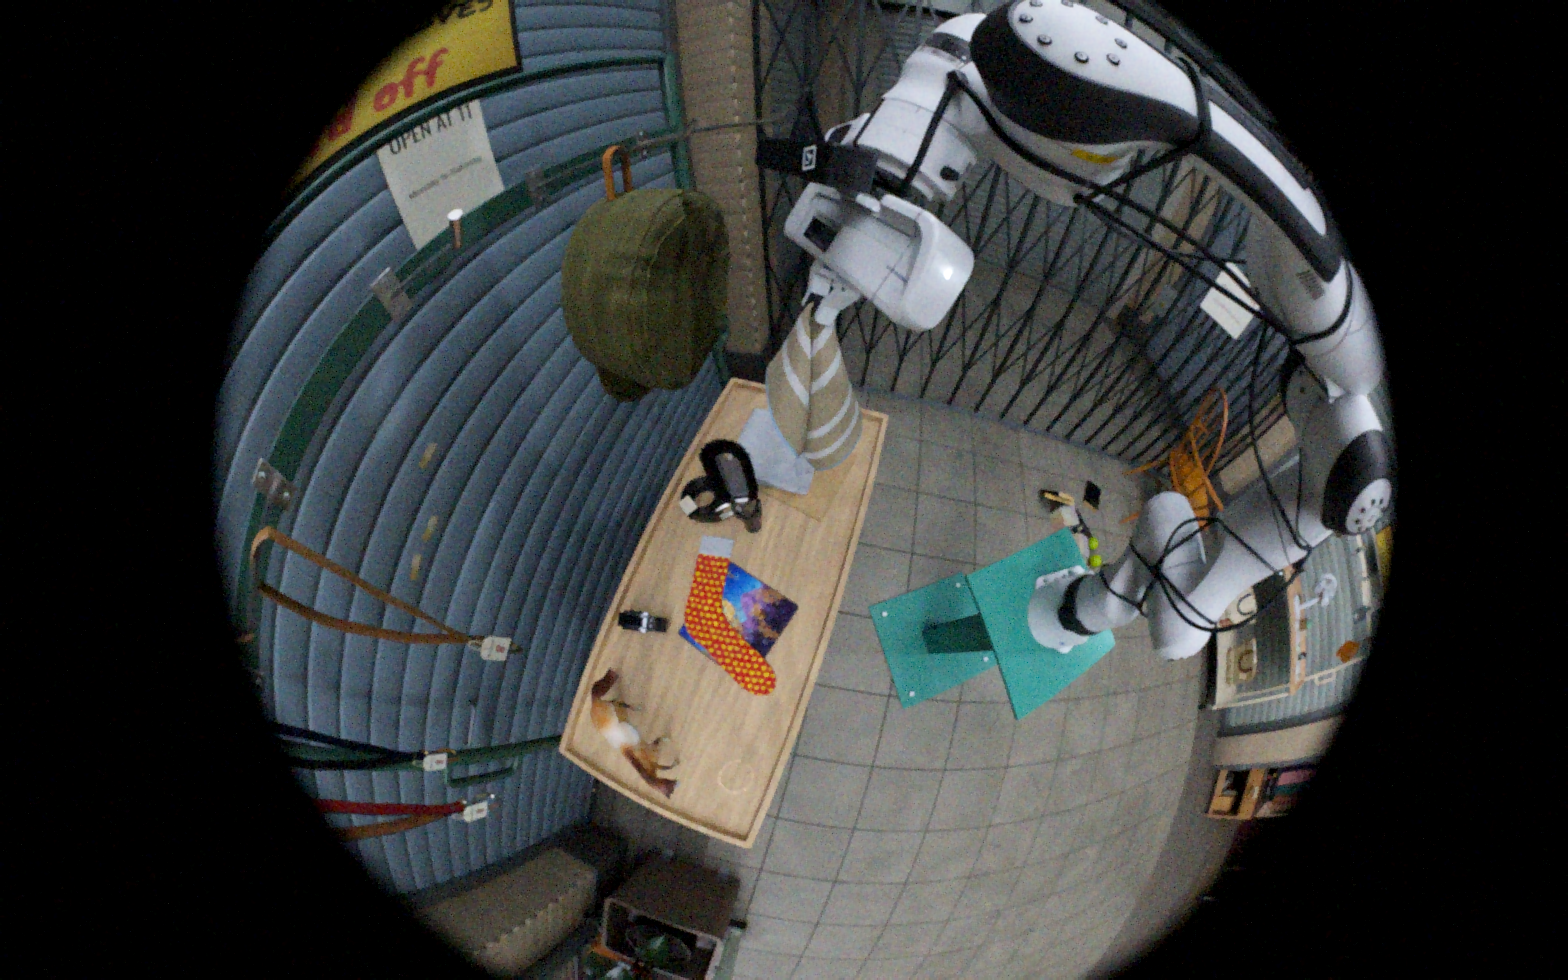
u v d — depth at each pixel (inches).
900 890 24.43
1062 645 20.01
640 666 19.48
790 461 27.14
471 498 17.98
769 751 17.06
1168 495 11.89
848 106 69.96
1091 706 38.26
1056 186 4.89
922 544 55.71
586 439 31.62
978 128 4.91
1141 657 40.93
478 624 18.36
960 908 19.74
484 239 12.60
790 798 35.27
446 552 15.56
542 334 22.01
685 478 26.78
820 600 22.24
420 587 12.81
